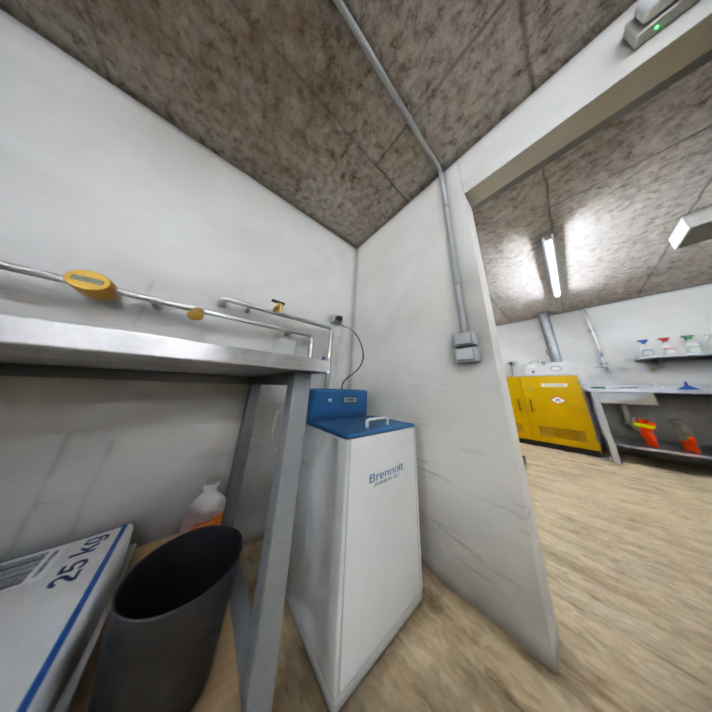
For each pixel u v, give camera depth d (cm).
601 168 91.1
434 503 63.3
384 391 92.0
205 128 81.4
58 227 55.2
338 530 41.1
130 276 62.9
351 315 129.0
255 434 77.3
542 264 159.5
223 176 90.3
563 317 249.4
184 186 78.6
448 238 80.9
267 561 29.8
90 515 49.1
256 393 73.1
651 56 47.8
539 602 42.1
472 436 59.2
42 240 52.9
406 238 105.1
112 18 57.4
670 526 84.4
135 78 68.6
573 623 47.3
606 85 53.3
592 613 49.6
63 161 58.4
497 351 62.7
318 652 37.8
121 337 22.4
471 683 37.0
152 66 65.8
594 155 86.3
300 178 99.7
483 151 79.4
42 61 59.7
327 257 125.1
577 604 51.6
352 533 41.6
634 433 190.6
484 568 50.3
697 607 51.8
